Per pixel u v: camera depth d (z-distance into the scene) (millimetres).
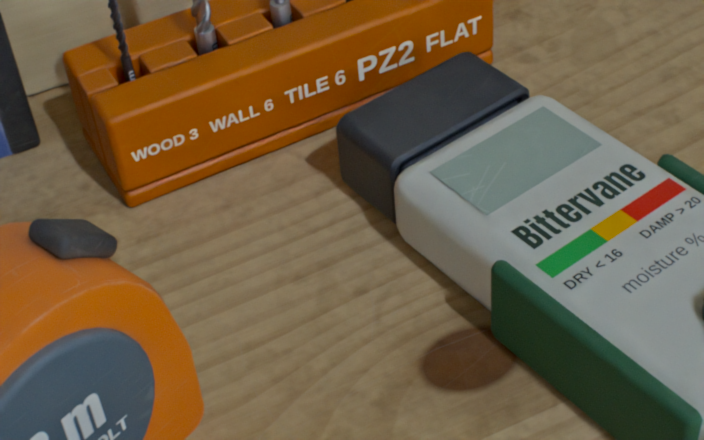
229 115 347
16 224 257
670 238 292
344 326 313
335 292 322
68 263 246
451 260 310
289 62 347
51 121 384
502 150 319
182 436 286
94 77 344
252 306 320
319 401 295
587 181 309
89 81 343
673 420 256
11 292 237
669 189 304
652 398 259
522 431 285
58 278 241
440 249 312
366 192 339
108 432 257
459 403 292
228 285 326
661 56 387
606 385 272
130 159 340
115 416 257
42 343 235
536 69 386
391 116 334
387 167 322
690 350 267
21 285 238
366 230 338
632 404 267
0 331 230
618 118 366
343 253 332
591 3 411
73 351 238
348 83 363
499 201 305
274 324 315
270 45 350
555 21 405
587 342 271
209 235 341
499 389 294
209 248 337
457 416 289
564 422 286
